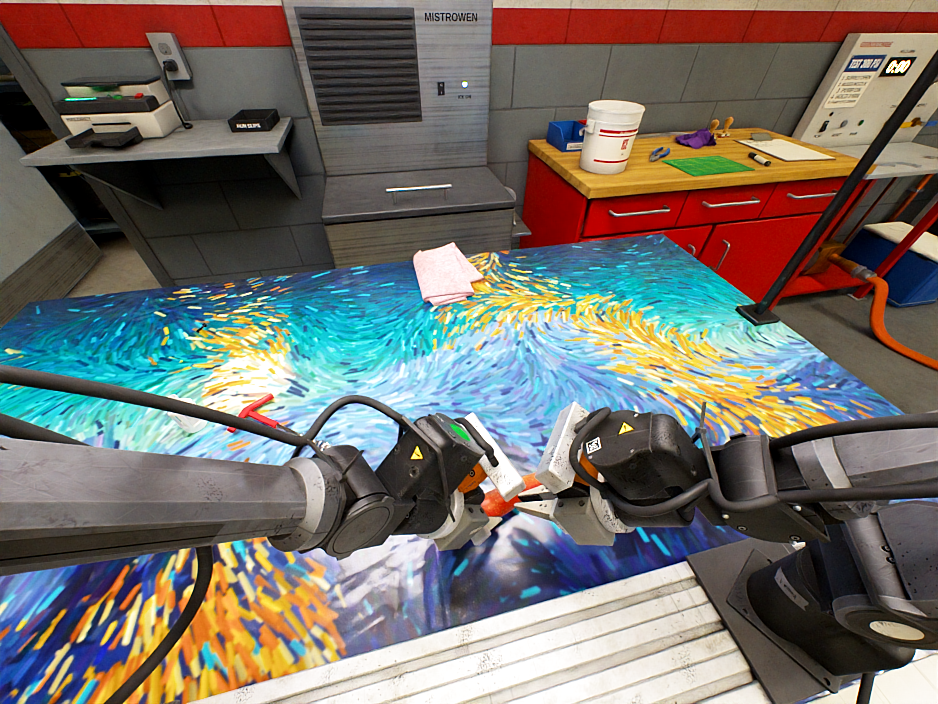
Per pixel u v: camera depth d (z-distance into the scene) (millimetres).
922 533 255
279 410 600
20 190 2074
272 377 652
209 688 357
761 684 330
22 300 1977
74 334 731
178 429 571
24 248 2039
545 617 367
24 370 148
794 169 1340
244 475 195
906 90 1787
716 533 466
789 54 1612
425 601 410
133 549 146
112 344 711
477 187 1214
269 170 1460
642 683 332
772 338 741
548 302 824
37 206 2161
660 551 450
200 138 1133
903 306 2236
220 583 421
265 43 1208
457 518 347
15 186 2049
